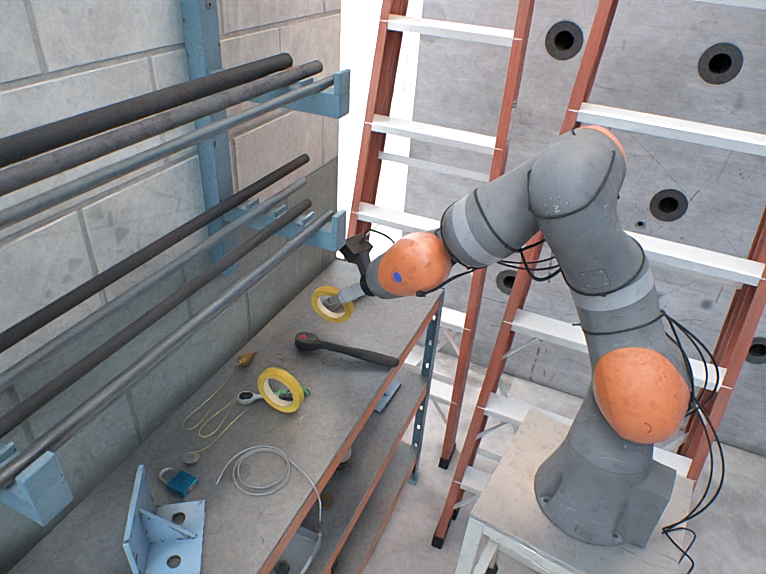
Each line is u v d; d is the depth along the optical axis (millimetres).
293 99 861
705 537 2020
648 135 1945
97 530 976
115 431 1099
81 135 672
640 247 914
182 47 988
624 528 1142
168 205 1065
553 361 2574
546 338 1568
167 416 1246
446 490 2131
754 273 1327
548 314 2463
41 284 852
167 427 1182
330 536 1384
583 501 1129
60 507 589
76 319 934
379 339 1474
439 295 1665
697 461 1501
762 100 1755
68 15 770
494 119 2139
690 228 2039
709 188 1947
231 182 1159
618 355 930
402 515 2030
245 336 1467
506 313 1588
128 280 1021
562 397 2596
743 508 2134
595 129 863
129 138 662
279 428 1200
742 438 2370
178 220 1103
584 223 809
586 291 918
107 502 1024
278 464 1121
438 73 2139
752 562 1945
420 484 2147
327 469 1133
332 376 1345
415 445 2306
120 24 853
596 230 817
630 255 872
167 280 1122
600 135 849
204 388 1285
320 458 1140
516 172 962
